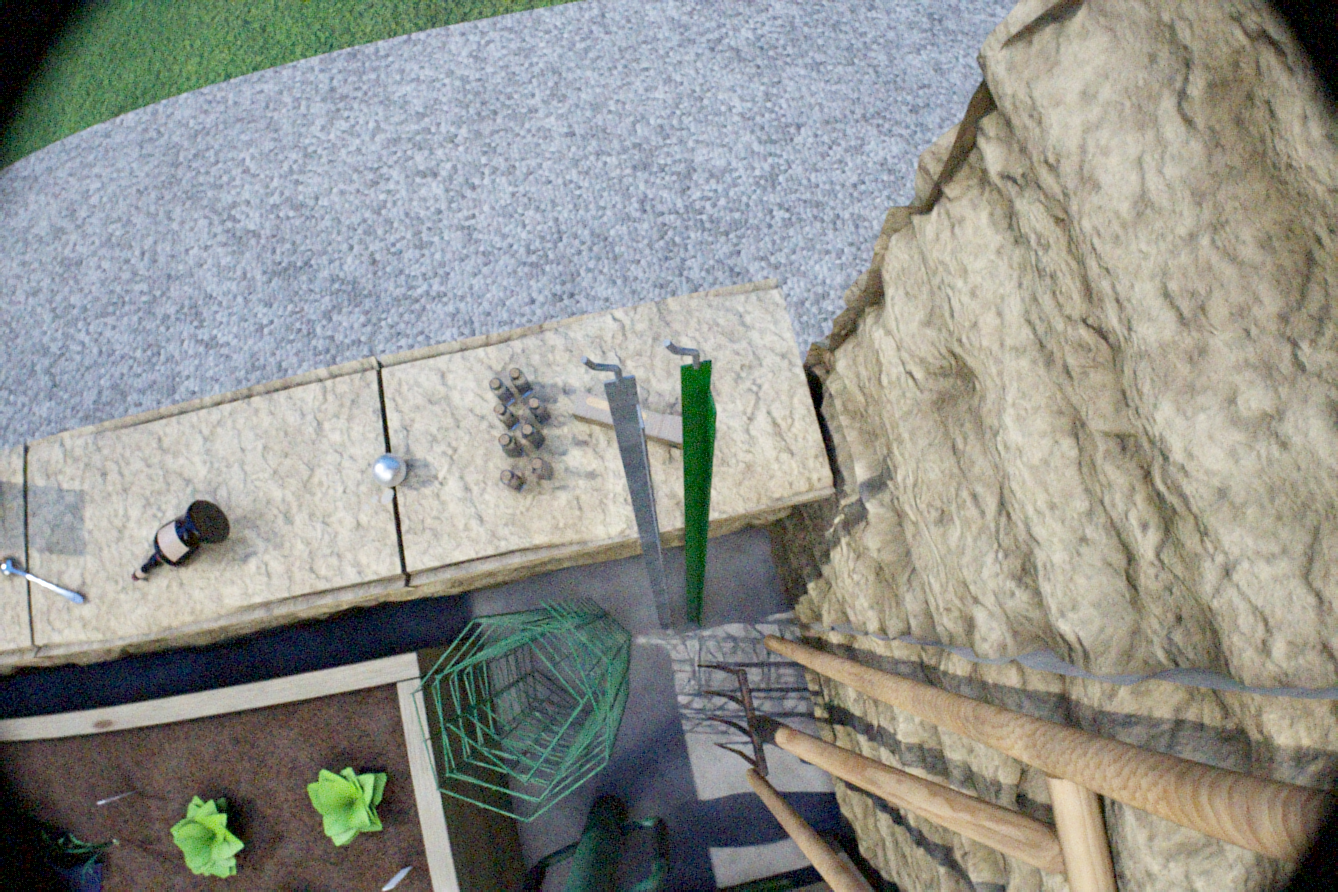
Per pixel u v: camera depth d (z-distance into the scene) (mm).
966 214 464
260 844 949
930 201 495
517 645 1159
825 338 848
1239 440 271
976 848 676
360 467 847
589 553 1095
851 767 716
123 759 968
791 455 865
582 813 1309
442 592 1114
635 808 1314
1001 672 543
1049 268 387
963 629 610
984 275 459
